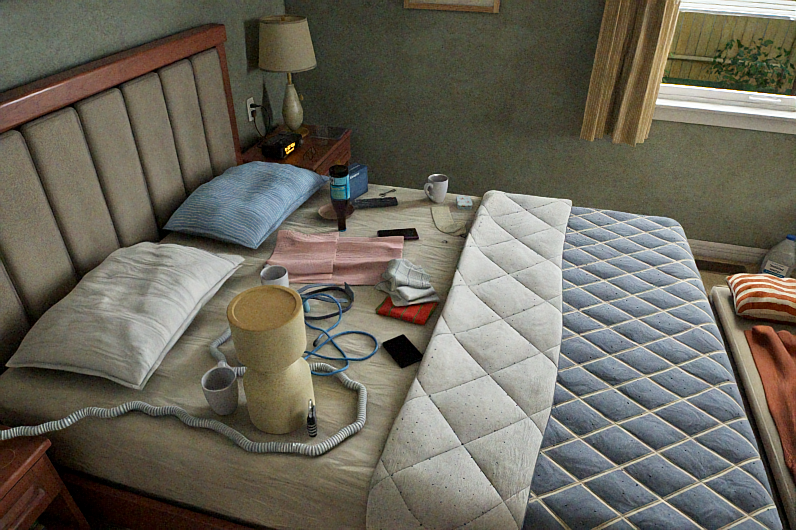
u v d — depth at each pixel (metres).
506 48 2.801
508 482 1.132
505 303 1.655
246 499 1.291
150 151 1.934
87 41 1.721
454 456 1.191
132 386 1.331
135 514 1.444
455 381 1.380
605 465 1.188
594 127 2.716
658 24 2.402
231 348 1.514
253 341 1.106
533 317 1.595
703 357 1.475
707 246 3.091
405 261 1.840
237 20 2.550
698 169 2.878
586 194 3.123
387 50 2.966
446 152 3.207
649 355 1.484
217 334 1.568
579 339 1.538
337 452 1.231
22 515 1.208
